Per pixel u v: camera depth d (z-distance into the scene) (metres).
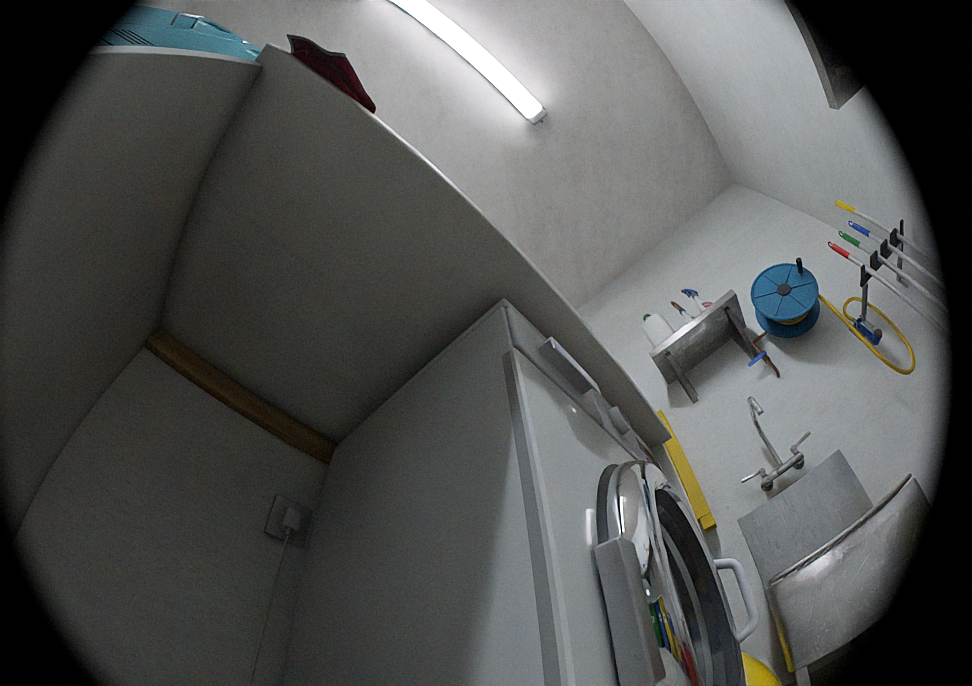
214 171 0.358
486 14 1.171
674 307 1.519
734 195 1.632
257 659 0.348
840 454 0.669
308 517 0.586
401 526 0.350
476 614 0.213
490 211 1.927
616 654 0.165
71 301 0.206
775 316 0.982
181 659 0.259
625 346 1.827
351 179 0.393
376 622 0.281
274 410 0.651
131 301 0.356
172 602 0.309
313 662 0.306
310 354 0.574
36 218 0.104
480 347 0.447
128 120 0.149
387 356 0.580
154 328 0.497
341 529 0.456
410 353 0.577
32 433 0.183
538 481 0.251
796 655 0.303
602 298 2.212
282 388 0.626
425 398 0.487
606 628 0.188
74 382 0.269
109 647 0.181
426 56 1.331
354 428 0.700
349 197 0.409
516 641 0.177
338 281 0.488
